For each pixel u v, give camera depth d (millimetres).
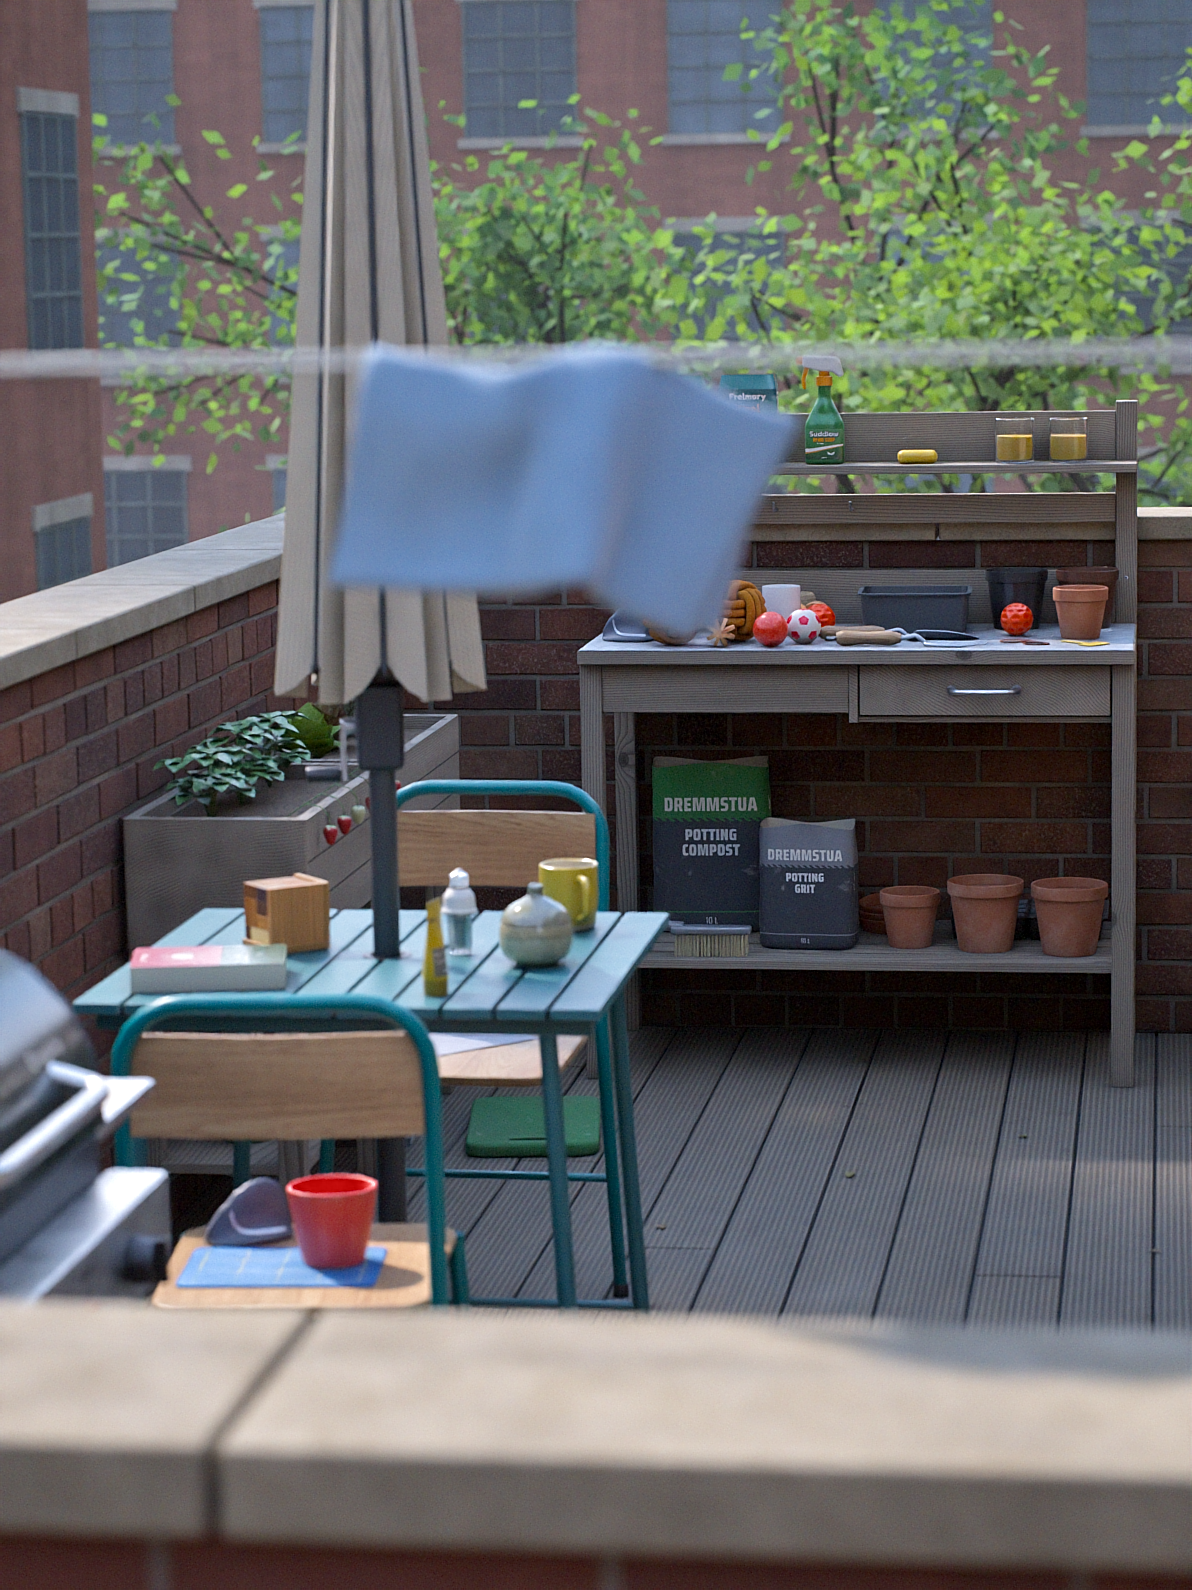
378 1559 1940
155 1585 1960
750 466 2312
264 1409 1969
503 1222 6638
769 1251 6419
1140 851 8051
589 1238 6523
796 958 7685
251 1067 4395
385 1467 1900
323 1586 1946
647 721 8164
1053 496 7918
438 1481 1897
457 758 7561
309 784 6829
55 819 5943
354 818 6523
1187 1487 1842
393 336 5047
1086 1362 2026
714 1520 1879
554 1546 1894
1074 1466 1857
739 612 7630
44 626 6019
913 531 8001
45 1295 3281
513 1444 1905
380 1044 4396
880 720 7575
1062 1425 1920
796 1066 7861
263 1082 4396
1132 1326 5944
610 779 8194
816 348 2503
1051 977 8117
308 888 5279
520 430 2293
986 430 7918
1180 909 8057
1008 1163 6995
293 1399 1985
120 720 6331
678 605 2317
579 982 5038
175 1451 1916
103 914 6235
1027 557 7995
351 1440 1916
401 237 5053
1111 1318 5990
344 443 5073
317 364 2330
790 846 7745
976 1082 7664
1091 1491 1849
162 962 5037
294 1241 4781
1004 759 8064
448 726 7465
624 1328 2104
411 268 5052
